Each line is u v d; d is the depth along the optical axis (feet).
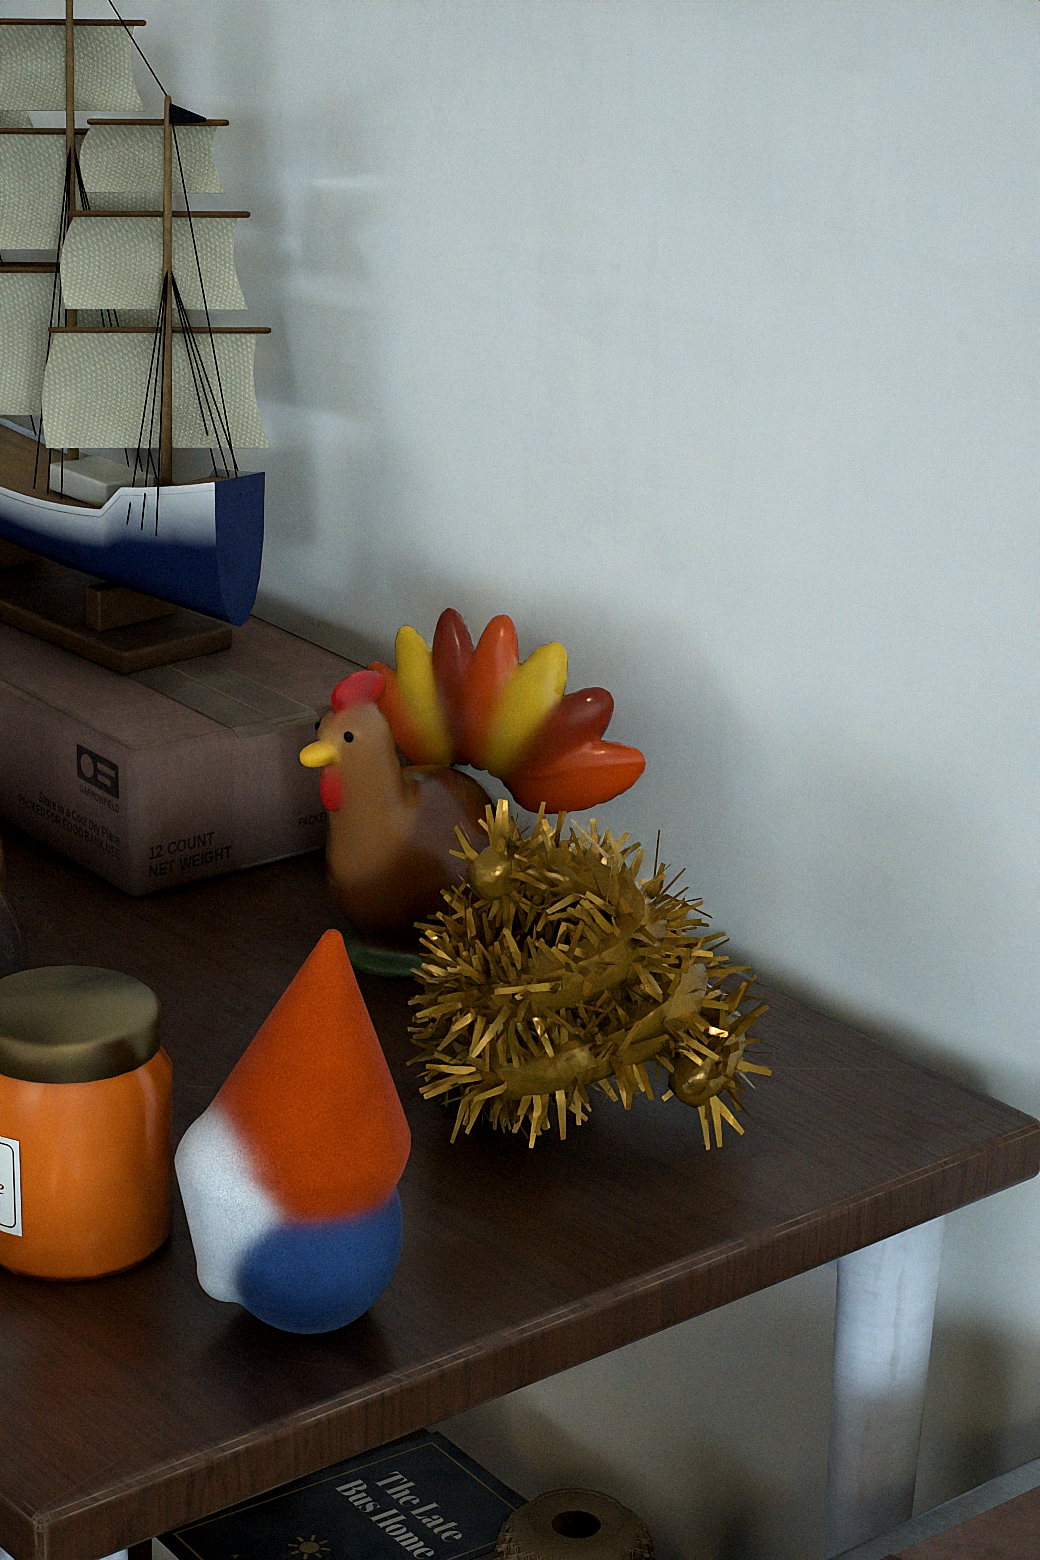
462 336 5.501
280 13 5.704
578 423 5.318
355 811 4.912
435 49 5.400
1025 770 4.717
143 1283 4.163
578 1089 4.450
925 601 4.801
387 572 5.799
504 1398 6.048
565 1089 4.468
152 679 5.535
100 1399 3.907
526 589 5.509
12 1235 4.138
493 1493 5.676
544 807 4.576
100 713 5.371
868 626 4.902
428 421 5.620
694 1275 4.261
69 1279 4.157
